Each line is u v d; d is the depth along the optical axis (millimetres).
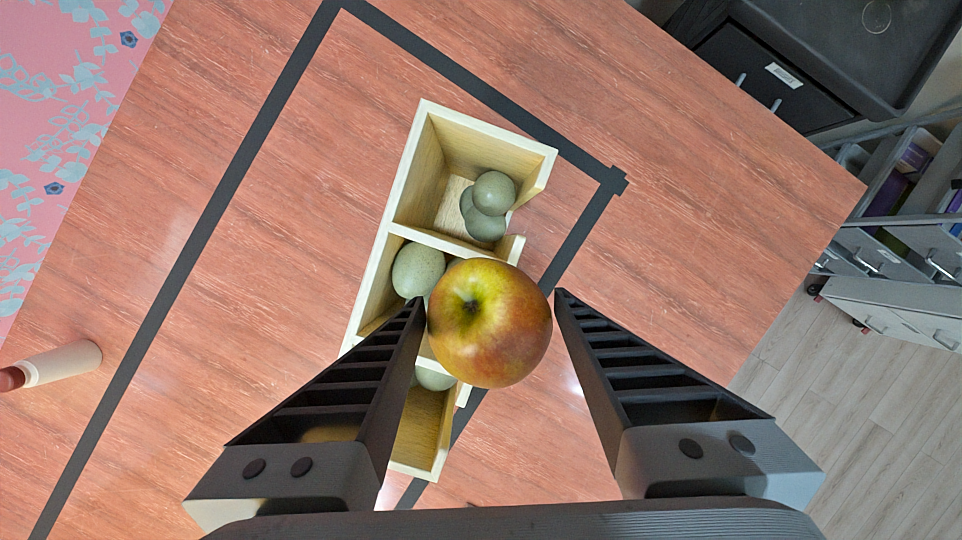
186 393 566
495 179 373
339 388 88
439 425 385
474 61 521
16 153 433
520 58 523
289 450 70
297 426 82
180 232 536
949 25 536
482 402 585
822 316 1482
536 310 125
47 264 534
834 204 566
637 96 536
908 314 1106
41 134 446
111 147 517
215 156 524
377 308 341
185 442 576
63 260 534
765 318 585
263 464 66
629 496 68
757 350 1489
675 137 545
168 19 500
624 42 525
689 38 665
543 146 277
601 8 519
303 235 543
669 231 562
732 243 568
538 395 587
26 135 432
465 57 520
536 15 517
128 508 586
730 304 580
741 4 517
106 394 561
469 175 489
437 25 514
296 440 84
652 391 78
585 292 569
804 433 1544
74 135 480
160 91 511
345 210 541
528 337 123
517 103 531
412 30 513
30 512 581
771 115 546
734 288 577
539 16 517
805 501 61
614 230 559
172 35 502
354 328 289
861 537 1621
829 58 546
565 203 551
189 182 527
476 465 598
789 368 1504
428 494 602
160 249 538
